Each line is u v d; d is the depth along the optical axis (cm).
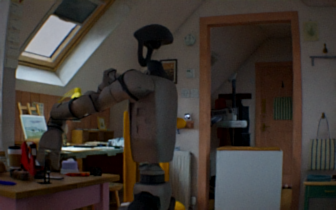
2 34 189.2
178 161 414.5
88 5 336.1
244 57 669.7
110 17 351.3
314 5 369.1
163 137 132.2
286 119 648.3
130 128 133.6
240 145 568.9
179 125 281.1
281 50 660.2
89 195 153.0
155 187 132.3
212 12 418.5
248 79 681.4
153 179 135.2
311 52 374.3
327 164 355.0
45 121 342.4
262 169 361.5
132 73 126.3
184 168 411.4
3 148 186.7
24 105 330.1
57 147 135.8
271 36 658.4
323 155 357.0
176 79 428.9
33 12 265.4
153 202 132.1
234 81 582.5
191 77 422.0
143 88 125.7
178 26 429.4
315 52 372.6
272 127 660.2
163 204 134.1
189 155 411.4
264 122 666.3
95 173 158.5
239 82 687.6
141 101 131.4
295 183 372.3
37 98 346.3
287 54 655.7
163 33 136.6
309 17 376.2
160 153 131.8
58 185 127.5
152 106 130.1
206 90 415.3
